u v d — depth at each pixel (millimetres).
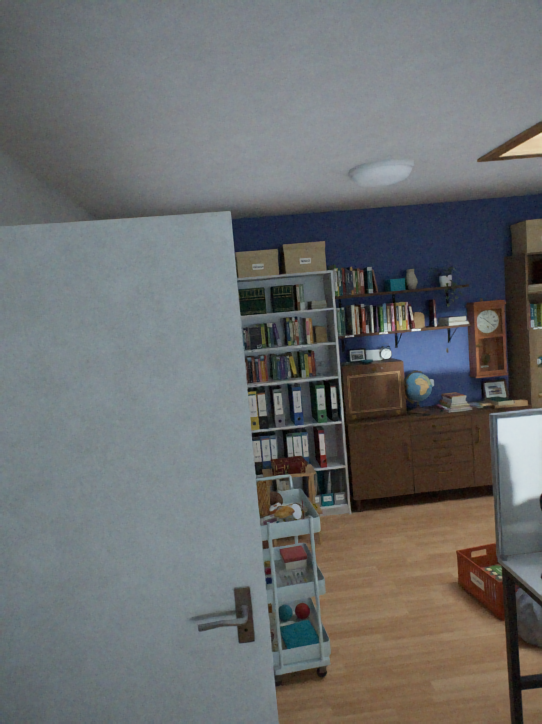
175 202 3627
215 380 1318
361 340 4681
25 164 2525
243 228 4490
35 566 1326
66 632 1350
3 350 1266
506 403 4412
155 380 1305
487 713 2297
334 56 1694
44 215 2747
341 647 2792
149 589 1358
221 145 2479
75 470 1310
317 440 4501
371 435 4385
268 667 1408
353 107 2149
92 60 1586
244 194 3565
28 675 1353
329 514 4501
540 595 1862
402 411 4455
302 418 4388
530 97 2243
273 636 2781
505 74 1975
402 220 4604
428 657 2664
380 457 4411
